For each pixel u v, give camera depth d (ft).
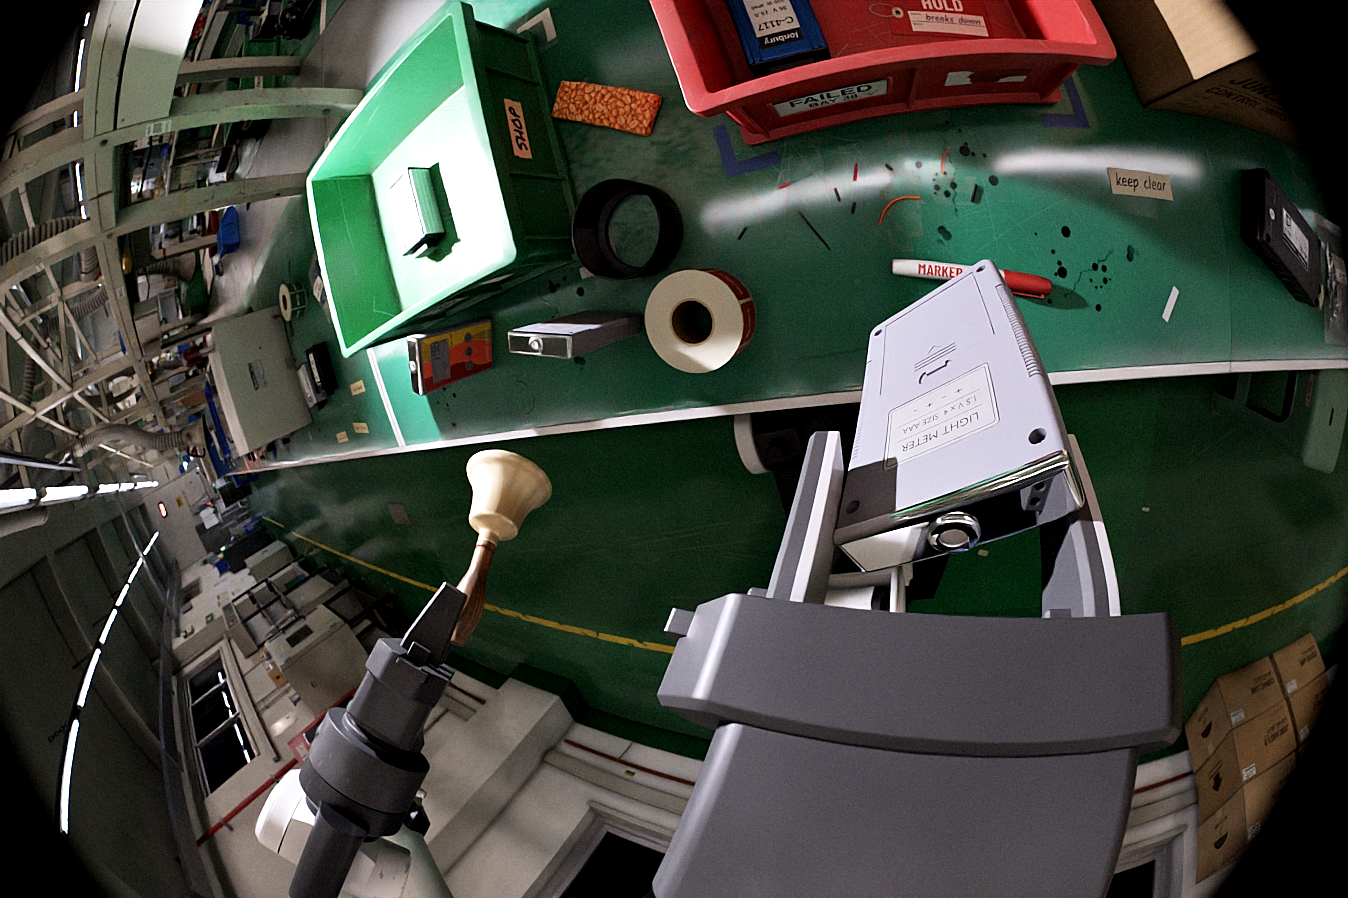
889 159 0.909
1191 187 0.409
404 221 1.595
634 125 1.126
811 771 0.182
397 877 0.572
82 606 4.884
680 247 1.281
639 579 5.850
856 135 0.920
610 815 5.725
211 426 9.131
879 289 1.069
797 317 1.209
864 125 0.897
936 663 0.188
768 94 0.694
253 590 15.510
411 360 1.473
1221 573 1.874
